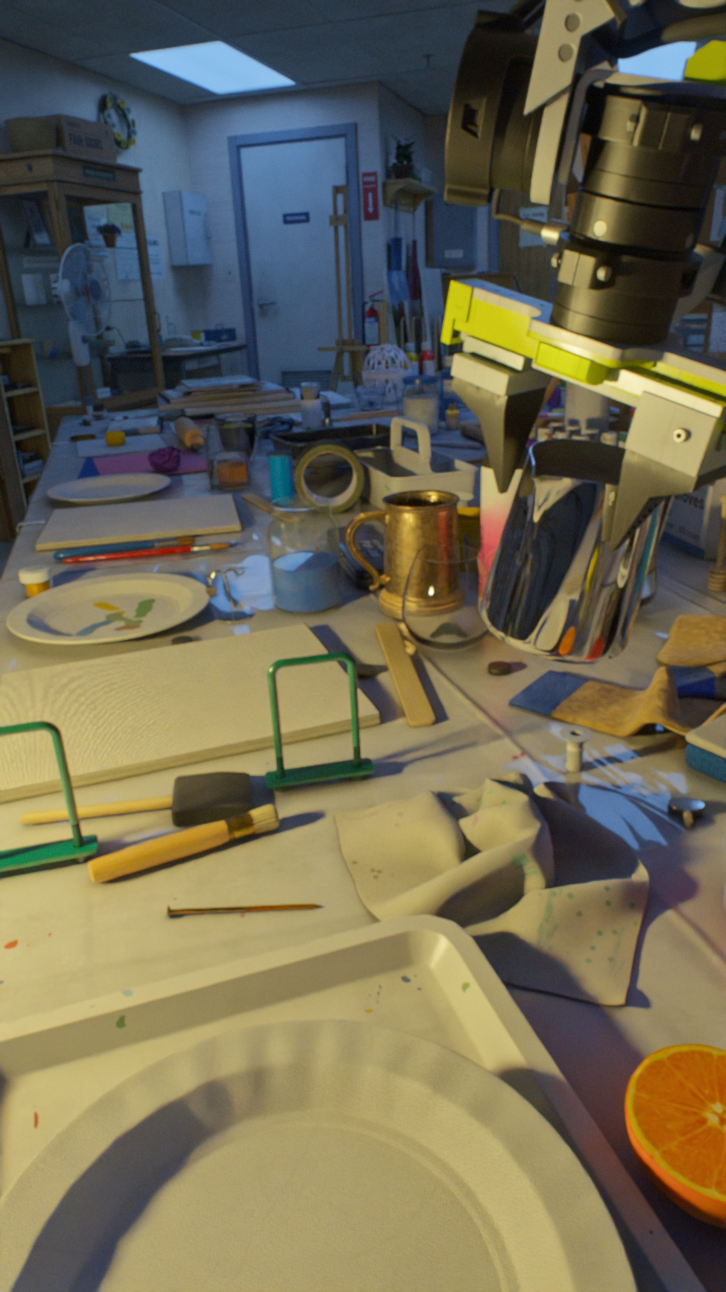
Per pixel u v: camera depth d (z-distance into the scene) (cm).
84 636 92.1
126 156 534.3
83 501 152.5
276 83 547.1
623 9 32.1
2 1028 40.3
